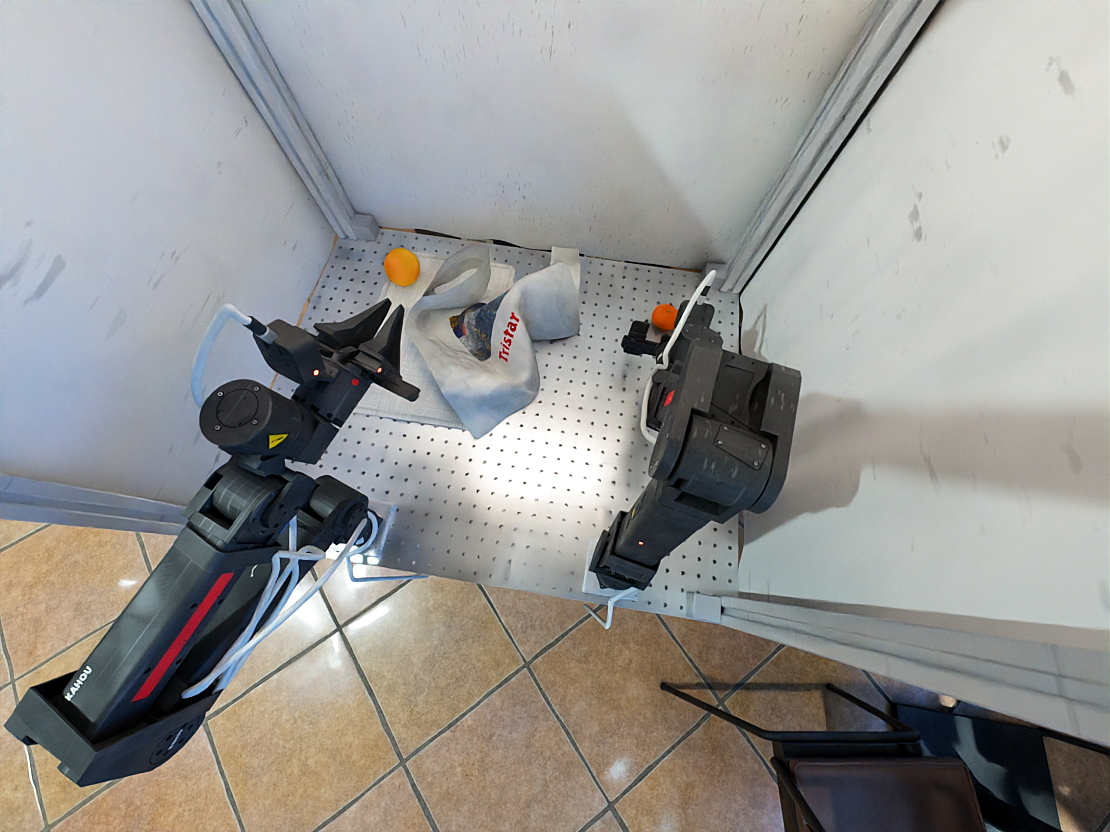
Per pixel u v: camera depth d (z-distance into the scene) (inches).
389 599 53.12
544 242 32.44
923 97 16.04
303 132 25.89
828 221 21.35
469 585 53.89
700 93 21.23
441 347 27.57
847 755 34.47
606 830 45.48
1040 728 49.40
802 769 32.74
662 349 25.30
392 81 23.14
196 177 21.29
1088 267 9.68
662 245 31.01
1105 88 10.08
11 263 14.96
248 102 23.64
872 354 16.90
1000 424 11.23
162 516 20.73
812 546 18.66
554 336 29.64
